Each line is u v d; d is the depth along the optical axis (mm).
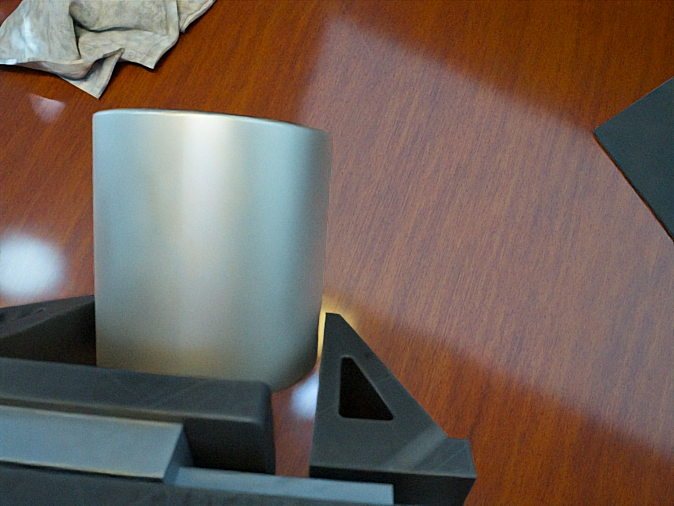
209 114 85
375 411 101
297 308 104
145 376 67
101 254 97
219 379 67
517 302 424
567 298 428
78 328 109
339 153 443
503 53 480
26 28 421
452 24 484
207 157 86
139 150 87
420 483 84
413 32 478
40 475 53
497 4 494
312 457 83
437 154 450
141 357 94
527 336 417
